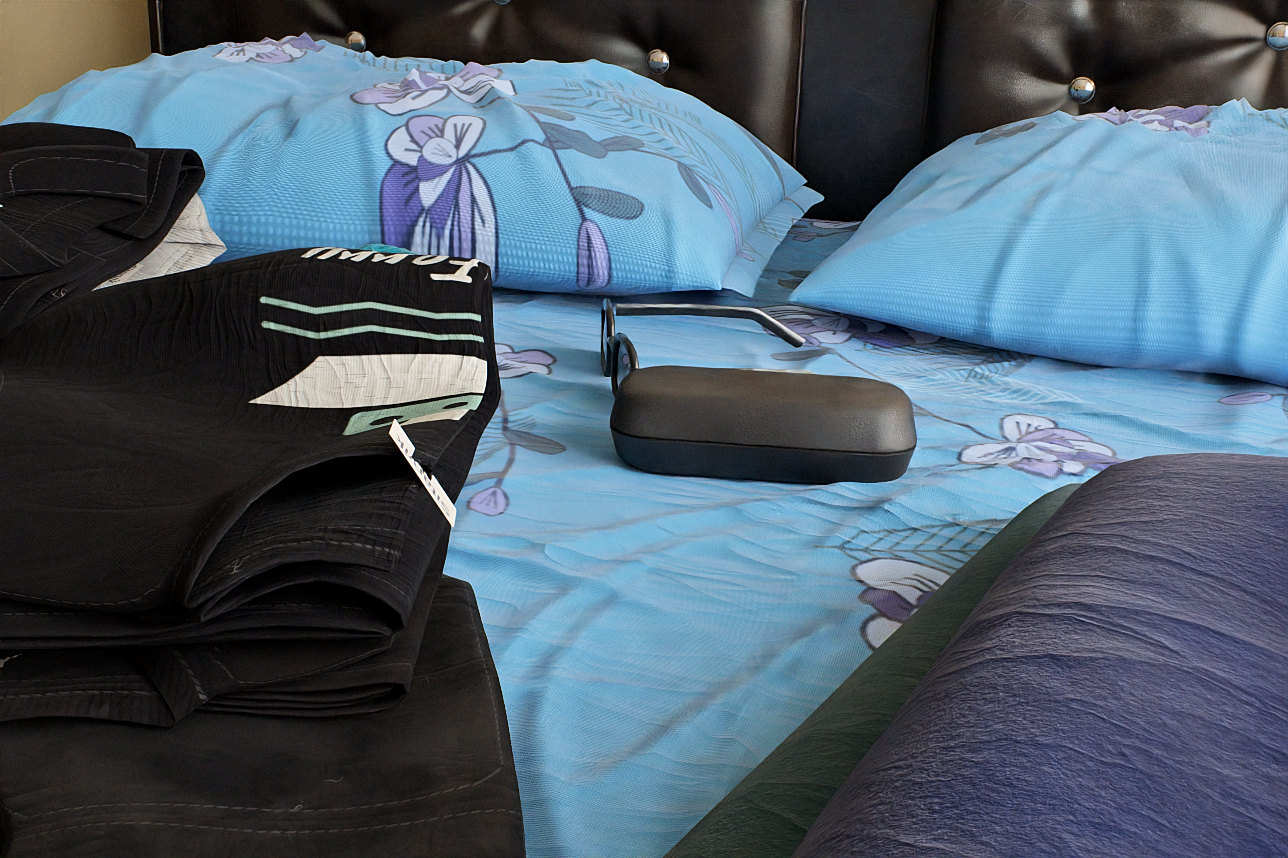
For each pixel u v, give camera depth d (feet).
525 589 2.019
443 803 1.404
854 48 4.530
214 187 3.506
